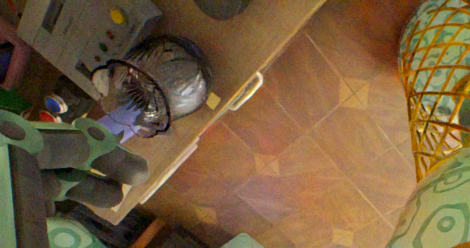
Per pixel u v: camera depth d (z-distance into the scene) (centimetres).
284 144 161.5
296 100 146.0
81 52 54.2
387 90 137.8
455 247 34.2
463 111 99.2
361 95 140.7
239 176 178.2
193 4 51.4
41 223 8.4
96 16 50.2
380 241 196.0
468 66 69.8
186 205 198.0
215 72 58.0
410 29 105.2
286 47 132.3
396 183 167.6
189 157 174.3
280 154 165.8
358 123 149.2
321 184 174.4
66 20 51.2
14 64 59.1
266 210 191.9
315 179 172.7
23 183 8.4
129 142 70.4
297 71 137.7
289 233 202.0
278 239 206.8
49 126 9.8
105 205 12.4
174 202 197.7
